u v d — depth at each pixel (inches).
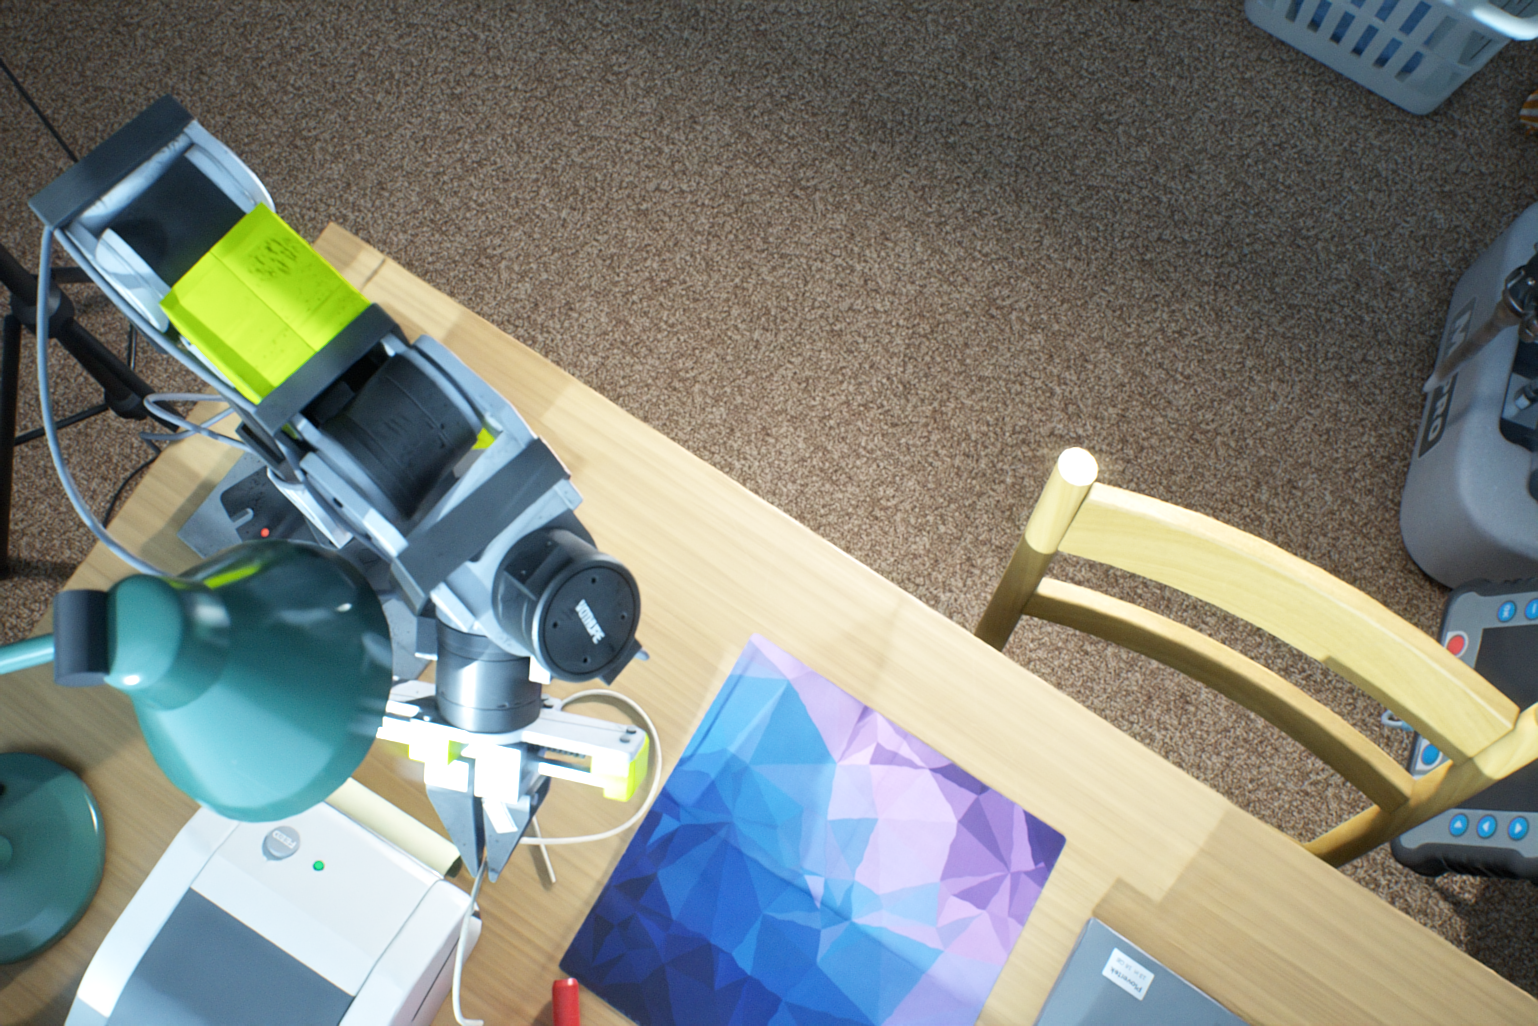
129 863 41.20
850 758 42.33
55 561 73.50
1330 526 75.25
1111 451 76.12
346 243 46.41
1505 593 59.70
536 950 40.78
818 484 75.34
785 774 42.18
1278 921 41.36
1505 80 82.47
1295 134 81.30
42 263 28.25
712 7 82.77
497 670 29.58
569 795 41.93
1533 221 71.73
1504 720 41.76
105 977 35.18
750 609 43.49
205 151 28.72
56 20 81.74
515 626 27.41
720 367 76.96
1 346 76.51
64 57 81.13
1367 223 79.92
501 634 28.38
